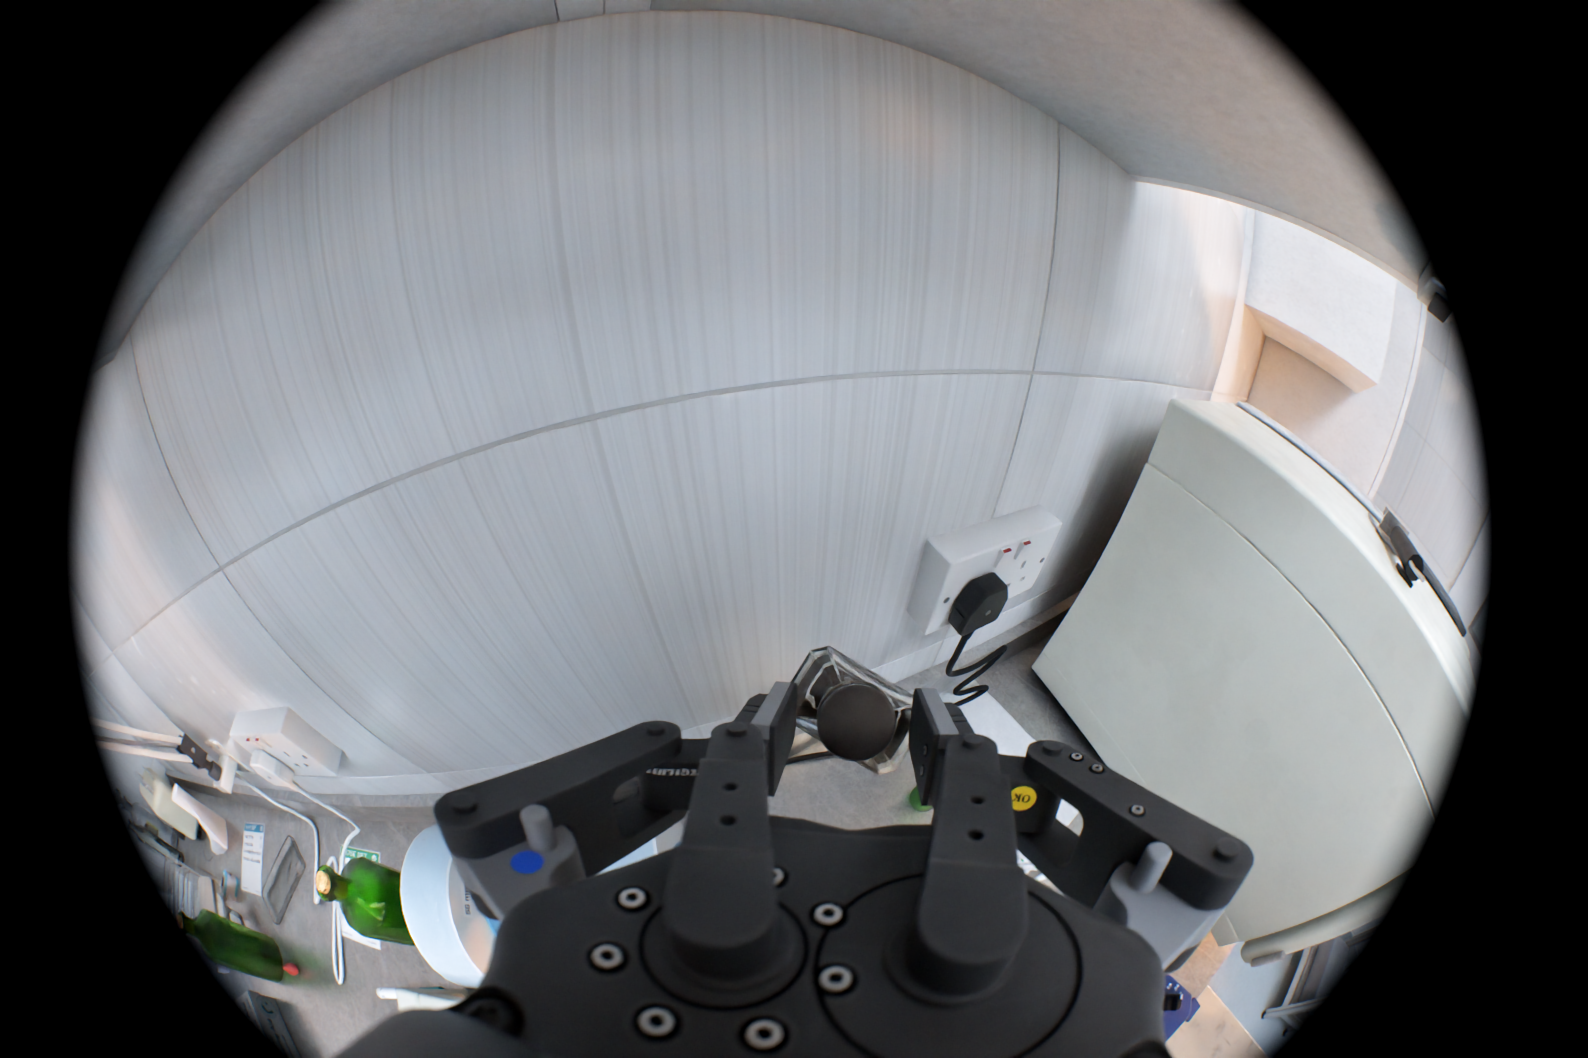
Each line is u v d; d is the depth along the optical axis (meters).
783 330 0.169
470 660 0.215
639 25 0.058
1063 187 0.146
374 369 0.104
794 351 0.177
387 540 0.149
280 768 0.141
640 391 0.165
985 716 0.451
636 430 0.175
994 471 0.280
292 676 0.150
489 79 0.052
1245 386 0.460
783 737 0.106
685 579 0.240
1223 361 0.347
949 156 0.128
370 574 0.153
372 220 0.067
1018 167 0.135
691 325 0.154
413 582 0.169
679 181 0.113
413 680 0.205
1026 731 0.428
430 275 0.096
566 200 0.103
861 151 0.121
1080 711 0.396
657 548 0.219
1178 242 0.188
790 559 0.260
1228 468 0.189
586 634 0.238
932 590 0.305
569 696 0.269
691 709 0.332
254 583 0.106
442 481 0.148
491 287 0.112
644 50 0.068
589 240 0.117
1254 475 0.165
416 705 0.219
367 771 0.242
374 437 0.120
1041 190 0.147
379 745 0.228
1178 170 0.091
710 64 0.080
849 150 0.120
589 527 0.196
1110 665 0.349
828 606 0.305
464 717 0.245
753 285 0.152
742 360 0.172
